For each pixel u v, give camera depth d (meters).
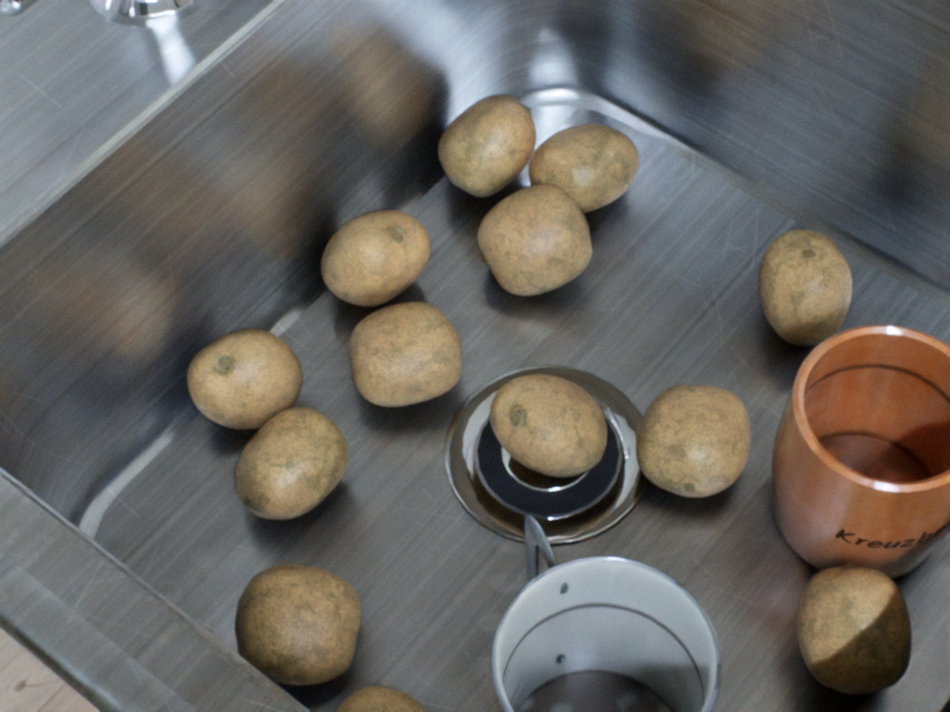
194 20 0.681
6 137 0.650
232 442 0.764
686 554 0.729
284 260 0.779
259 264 0.764
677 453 0.715
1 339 0.650
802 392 0.674
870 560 0.694
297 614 0.675
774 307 0.760
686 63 0.813
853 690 0.671
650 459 0.723
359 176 0.795
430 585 0.723
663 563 0.727
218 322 0.761
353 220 0.774
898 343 0.694
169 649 0.534
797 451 0.673
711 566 0.725
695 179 0.840
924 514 0.665
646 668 0.678
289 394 0.747
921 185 0.764
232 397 0.731
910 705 0.690
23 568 0.551
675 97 0.833
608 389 0.773
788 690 0.694
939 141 0.741
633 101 0.855
